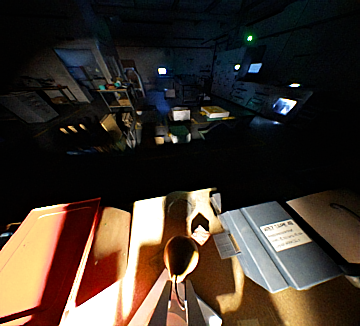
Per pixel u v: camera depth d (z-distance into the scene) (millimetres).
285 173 729
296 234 290
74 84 4521
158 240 405
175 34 6300
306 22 3579
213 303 296
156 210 491
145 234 420
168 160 1921
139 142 2397
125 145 2134
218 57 5119
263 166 1792
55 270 191
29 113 2994
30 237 228
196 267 350
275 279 243
